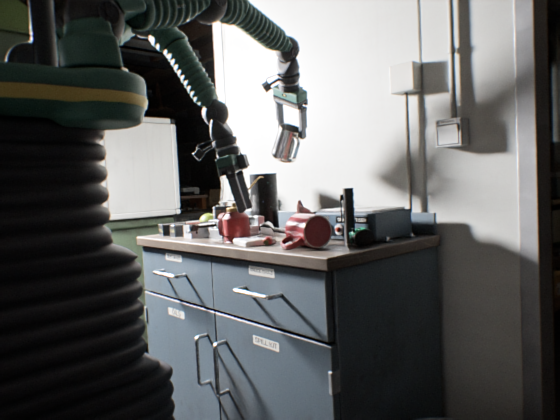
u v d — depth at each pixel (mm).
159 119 2843
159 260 1603
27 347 871
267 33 1250
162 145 2861
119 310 1003
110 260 978
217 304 1354
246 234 1356
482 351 1269
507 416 1230
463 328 1305
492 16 1189
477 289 1267
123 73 856
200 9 1059
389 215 1241
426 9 1322
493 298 1236
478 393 1285
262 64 1861
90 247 943
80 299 939
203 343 1426
